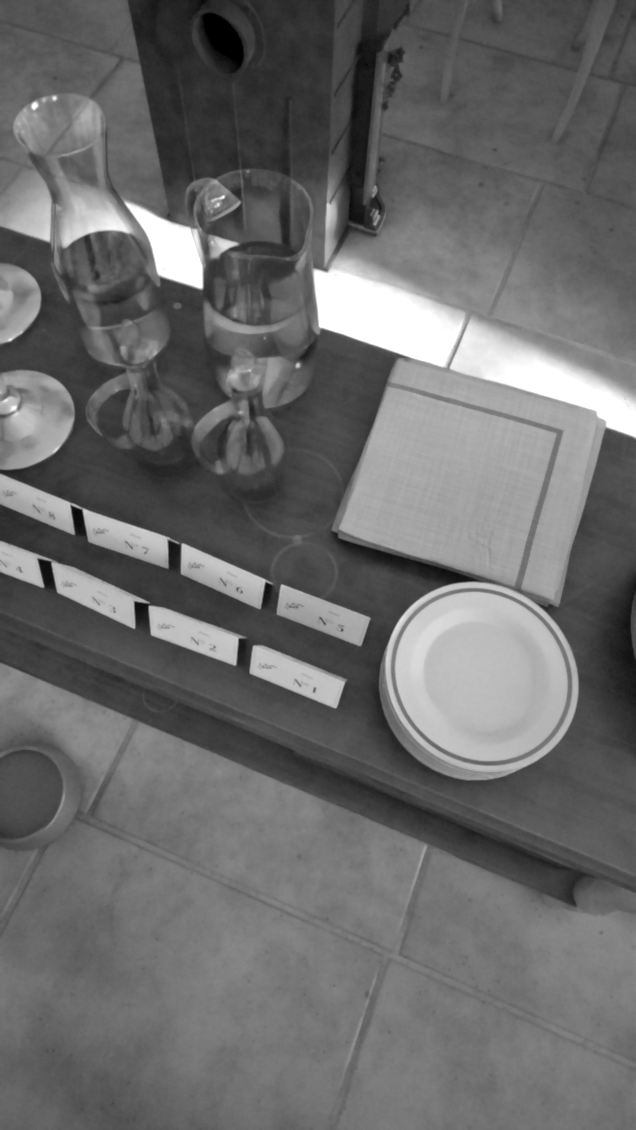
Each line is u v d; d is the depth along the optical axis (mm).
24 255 859
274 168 1677
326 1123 1194
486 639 626
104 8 2313
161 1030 1240
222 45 1754
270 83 1497
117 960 1280
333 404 785
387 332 1832
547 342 1829
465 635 627
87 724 1438
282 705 658
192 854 1349
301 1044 1236
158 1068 1219
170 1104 1200
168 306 833
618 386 1780
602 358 1812
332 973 1278
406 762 640
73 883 1326
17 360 800
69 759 1404
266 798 1390
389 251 1937
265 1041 1237
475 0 2366
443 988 1273
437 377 770
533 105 2173
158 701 1258
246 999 1260
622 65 2254
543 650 617
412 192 2023
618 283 1909
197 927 1302
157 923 1303
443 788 632
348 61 1490
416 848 1361
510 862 1168
